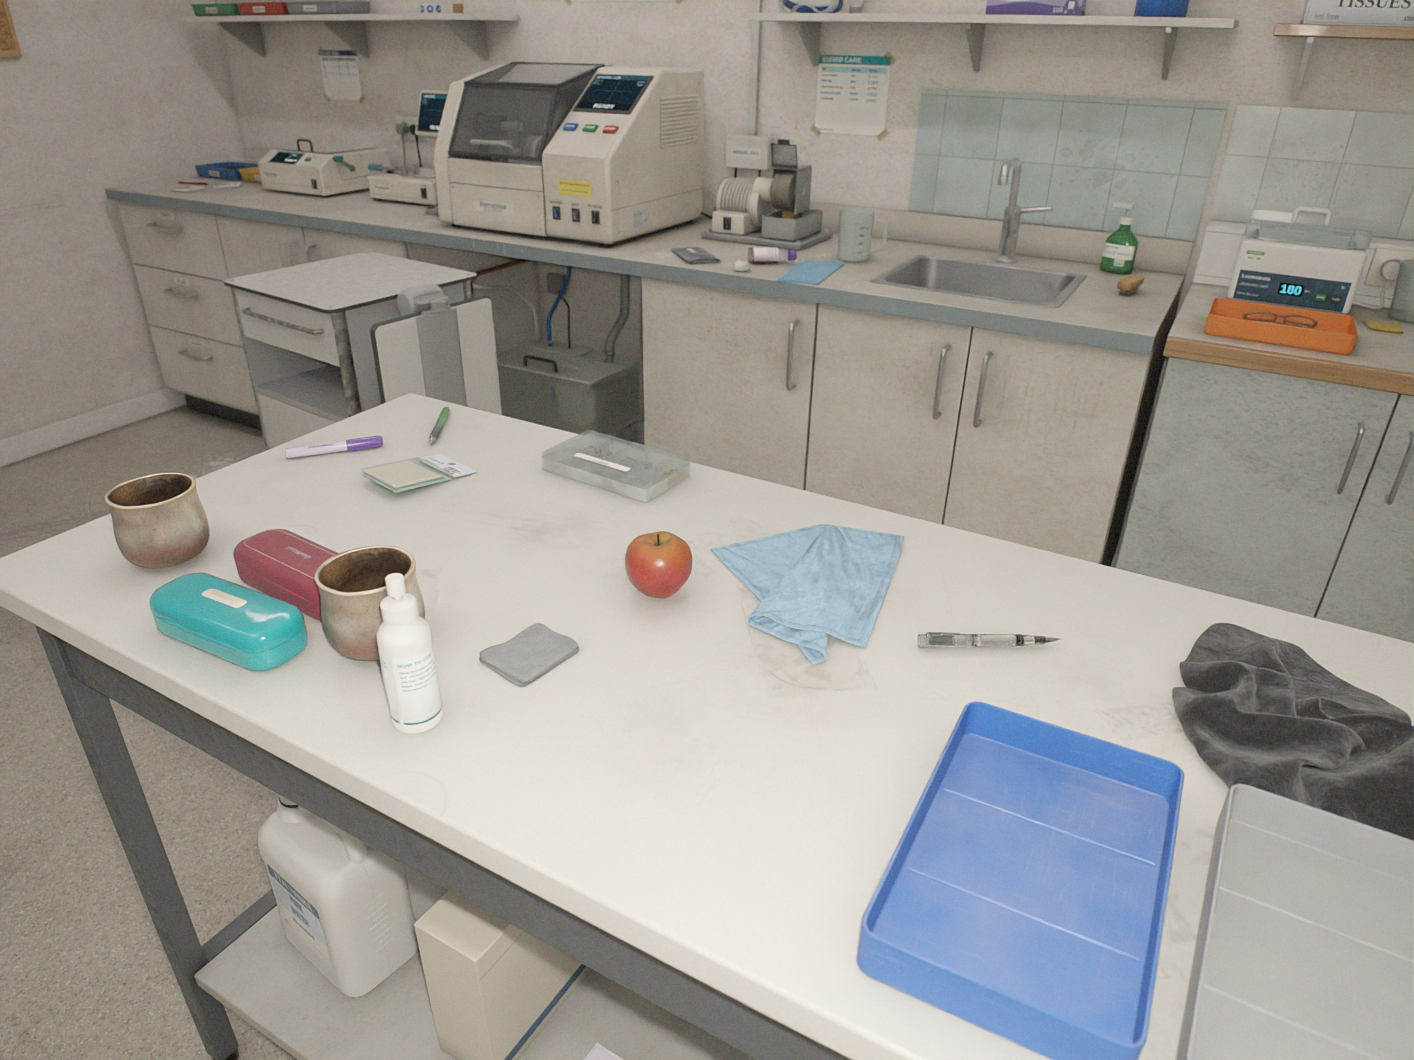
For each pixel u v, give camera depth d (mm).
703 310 2369
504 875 680
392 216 2906
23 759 2025
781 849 670
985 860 655
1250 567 1951
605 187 2413
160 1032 1476
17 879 1737
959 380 2106
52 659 1059
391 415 1410
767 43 2624
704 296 2351
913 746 769
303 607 917
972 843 668
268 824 1270
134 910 1682
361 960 1265
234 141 3852
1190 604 965
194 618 852
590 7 2848
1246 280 1991
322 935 1242
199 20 3409
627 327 3270
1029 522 2160
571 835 679
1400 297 2047
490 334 2298
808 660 872
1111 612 950
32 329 3364
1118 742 775
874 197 2651
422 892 1456
